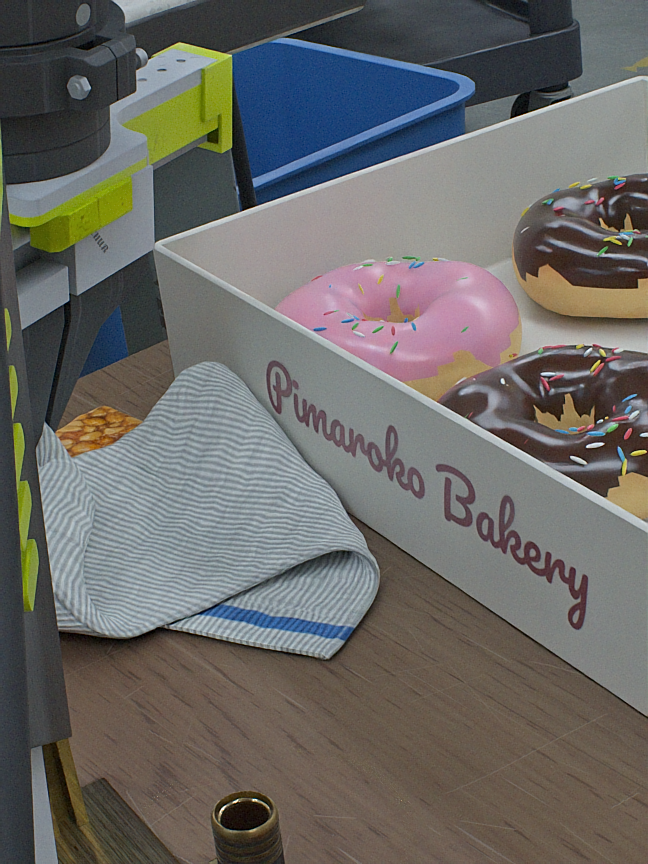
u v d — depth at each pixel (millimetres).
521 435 543
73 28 481
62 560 531
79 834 457
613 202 703
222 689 512
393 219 698
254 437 589
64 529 539
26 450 196
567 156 736
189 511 581
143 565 562
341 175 1310
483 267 731
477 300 627
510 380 579
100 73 480
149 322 829
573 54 2706
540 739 476
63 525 540
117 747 493
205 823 462
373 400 545
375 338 614
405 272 664
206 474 589
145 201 550
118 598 548
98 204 510
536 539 494
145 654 531
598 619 481
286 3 743
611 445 536
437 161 700
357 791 466
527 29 2805
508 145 717
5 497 141
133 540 574
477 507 515
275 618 534
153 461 599
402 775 470
